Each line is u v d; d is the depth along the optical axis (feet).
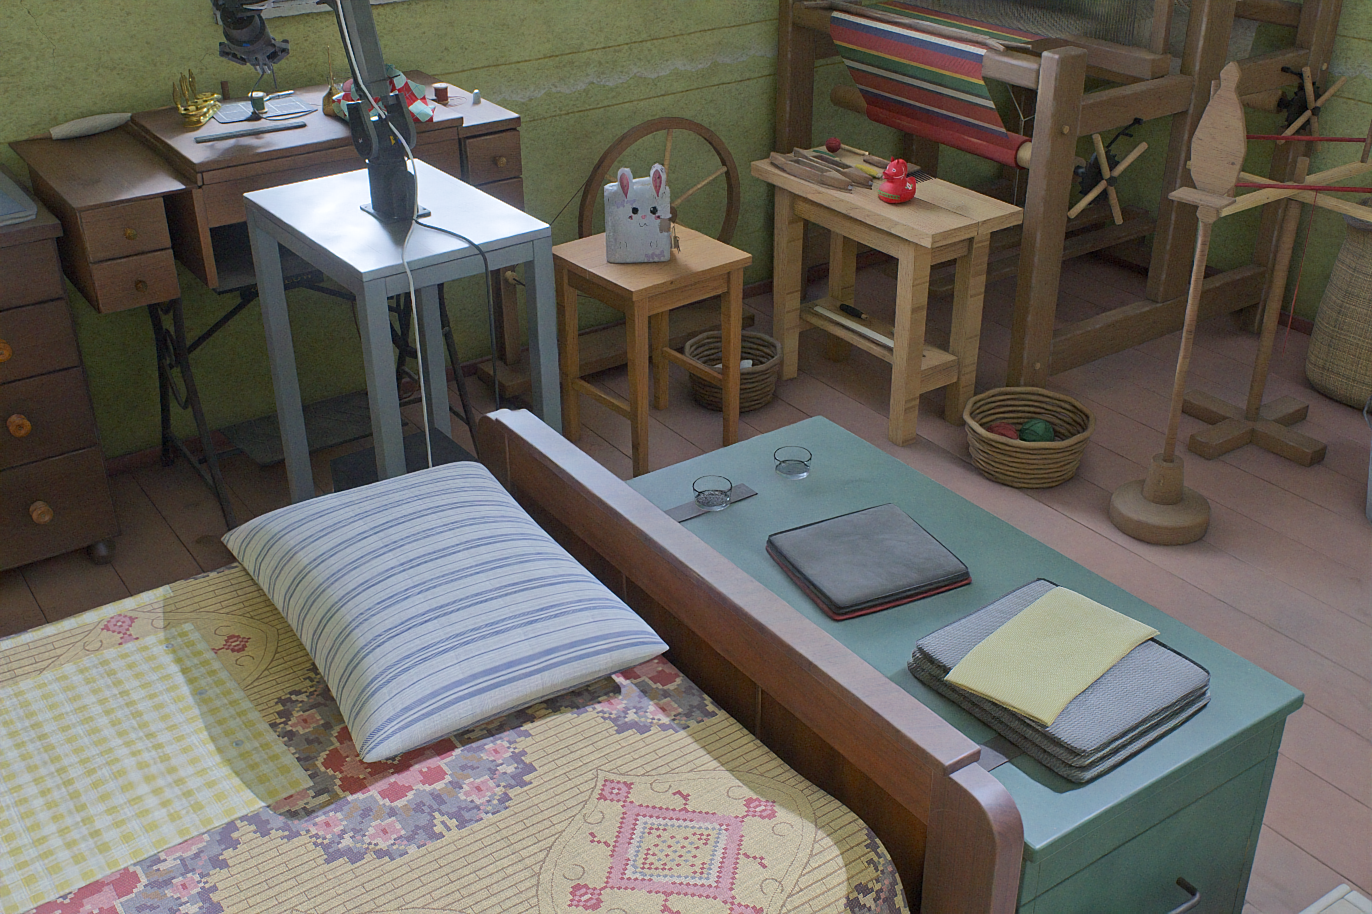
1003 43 10.086
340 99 8.757
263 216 7.853
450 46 10.504
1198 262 8.671
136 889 4.173
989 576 6.036
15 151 8.848
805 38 11.846
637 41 11.389
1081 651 5.282
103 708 4.894
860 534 6.176
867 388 11.381
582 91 11.278
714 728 4.776
